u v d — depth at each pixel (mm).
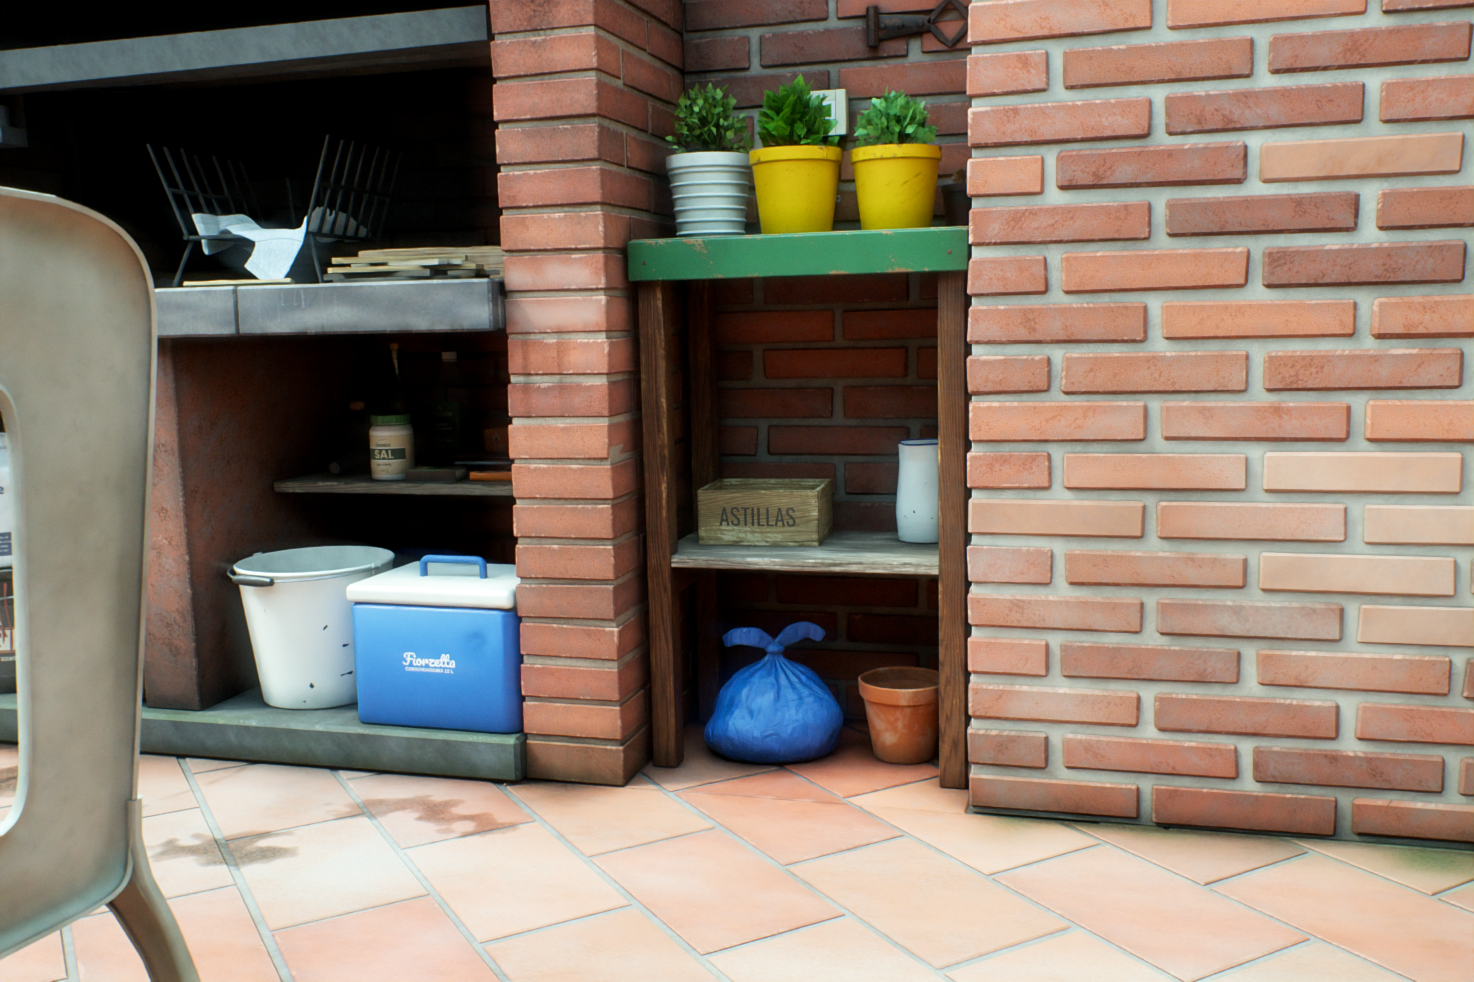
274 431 2729
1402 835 1959
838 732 2413
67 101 2854
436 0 2945
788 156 2229
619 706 2282
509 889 1892
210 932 1780
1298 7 1851
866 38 2435
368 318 2254
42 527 788
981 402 2044
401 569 2521
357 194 3062
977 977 1611
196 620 2505
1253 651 1988
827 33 2470
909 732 2349
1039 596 2061
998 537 2068
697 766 2387
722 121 2355
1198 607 1995
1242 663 1994
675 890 1875
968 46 2405
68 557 809
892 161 2207
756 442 2616
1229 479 1957
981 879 1887
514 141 2187
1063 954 1662
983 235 2007
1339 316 1889
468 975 1647
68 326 767
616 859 1987
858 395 2547
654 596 2343
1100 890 1841
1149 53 1910
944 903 1814
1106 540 2024
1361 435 1907
